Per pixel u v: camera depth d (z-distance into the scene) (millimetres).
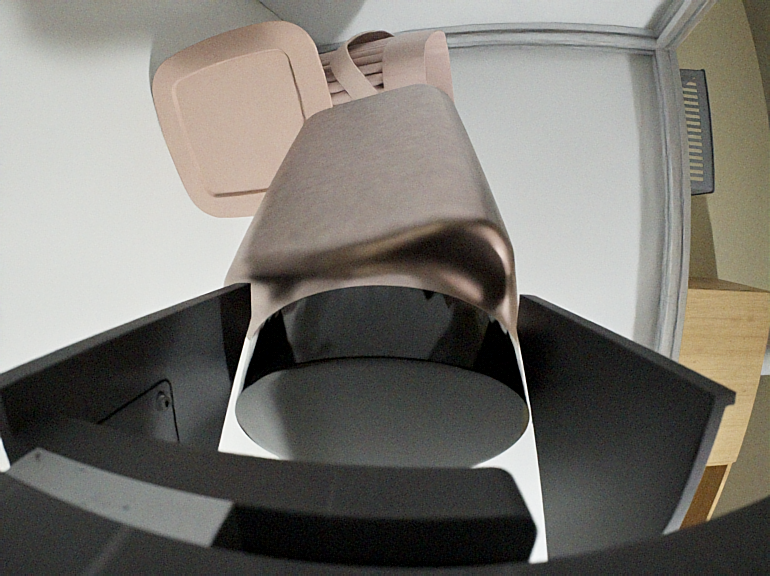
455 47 632
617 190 596
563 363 73
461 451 112
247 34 301
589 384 62
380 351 75
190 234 437
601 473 53
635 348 51
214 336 80
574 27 537
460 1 519
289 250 101
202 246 459
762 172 1022
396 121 148
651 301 600
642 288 603
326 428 100
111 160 313
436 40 428
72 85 250
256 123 365
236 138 377
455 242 94
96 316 310
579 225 626
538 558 724
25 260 233
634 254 601
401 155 122
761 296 804
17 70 191
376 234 95
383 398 86
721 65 1007
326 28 614
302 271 99
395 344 76
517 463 715
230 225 511
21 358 228
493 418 94
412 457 115
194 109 359
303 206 116
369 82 314
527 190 647
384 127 146
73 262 283
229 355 89
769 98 927
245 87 341
